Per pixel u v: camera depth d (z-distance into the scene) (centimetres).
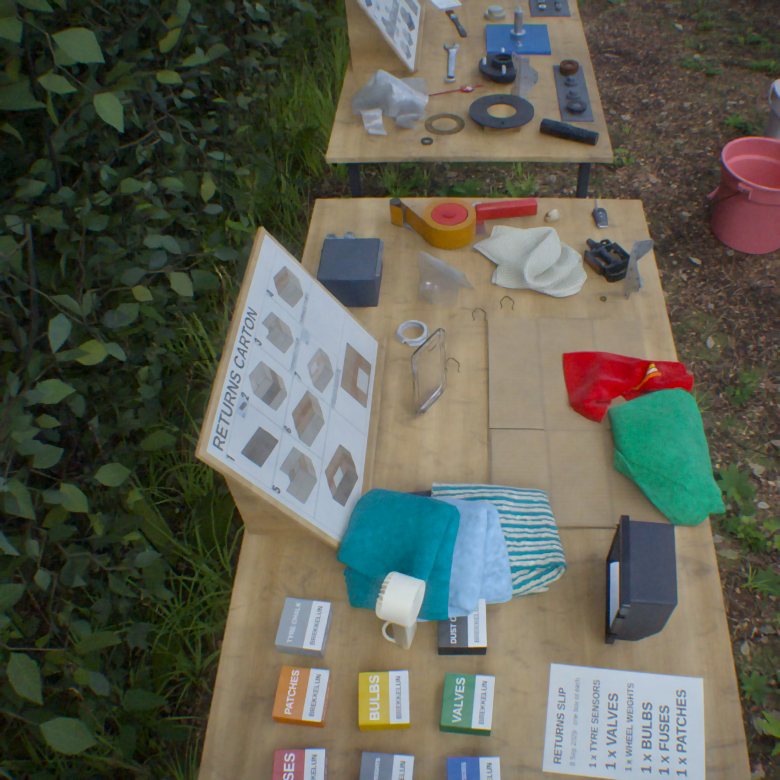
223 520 188.1
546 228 156.6
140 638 162.7
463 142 183.9
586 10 394.2
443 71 206.7
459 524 108.7
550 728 98.8
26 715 142.2
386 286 153.1
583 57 209.2
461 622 105.7
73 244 174.4
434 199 170.1
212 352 224.8
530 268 148.0
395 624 100.7
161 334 199.8
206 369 243.9
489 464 125.3
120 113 108.4
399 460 127.1
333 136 188.4
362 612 110.8
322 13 327.3
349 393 127.7
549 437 127.6
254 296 114.7
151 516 188.8
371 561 108.6
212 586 189.6
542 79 201.9
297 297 124.1
